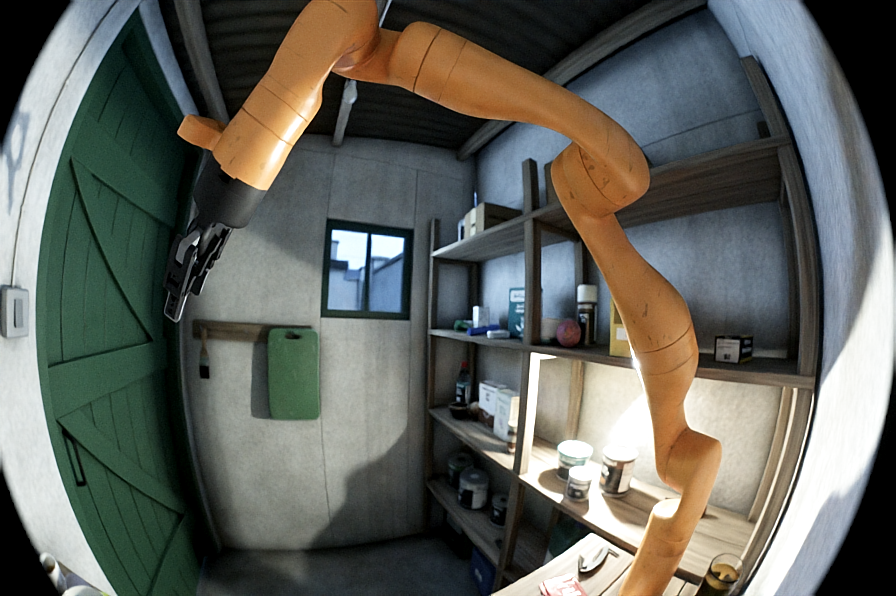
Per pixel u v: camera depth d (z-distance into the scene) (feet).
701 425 1.689
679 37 1.453
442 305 5.223
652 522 0.937
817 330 0.443
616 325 1.843
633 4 1.474
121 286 1.711
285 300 4.045
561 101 0.675
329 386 4.328
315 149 4.199
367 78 0.779
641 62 2.041
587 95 2.904
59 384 0.640
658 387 0.878
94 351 1.246
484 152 5.284
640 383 2.399
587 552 1.436
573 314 3.330
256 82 2.580
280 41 2.066
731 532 0.902
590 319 2.580
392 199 4.816
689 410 1.839
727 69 1.085
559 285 3.566
